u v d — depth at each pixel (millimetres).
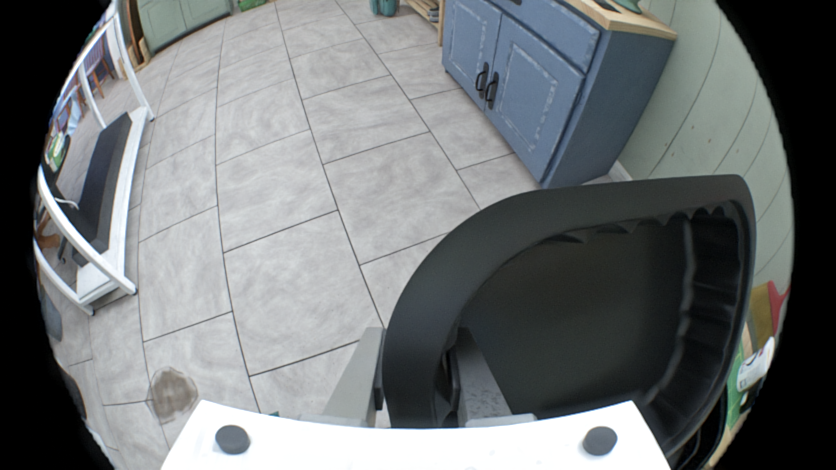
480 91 1343
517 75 1072
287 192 1278
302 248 1162
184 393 877
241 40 1962
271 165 1347
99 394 771
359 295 1084
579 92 848
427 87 1594
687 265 174
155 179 1330
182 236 1177
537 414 167
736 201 110
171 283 1076
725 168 728
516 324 157
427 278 87
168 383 884
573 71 817
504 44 1055
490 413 74
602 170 1295
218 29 2143
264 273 1113
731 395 289
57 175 747
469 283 88
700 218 152
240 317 1032
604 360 170
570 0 669
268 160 1361
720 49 512
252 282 1095
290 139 1419
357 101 1538
